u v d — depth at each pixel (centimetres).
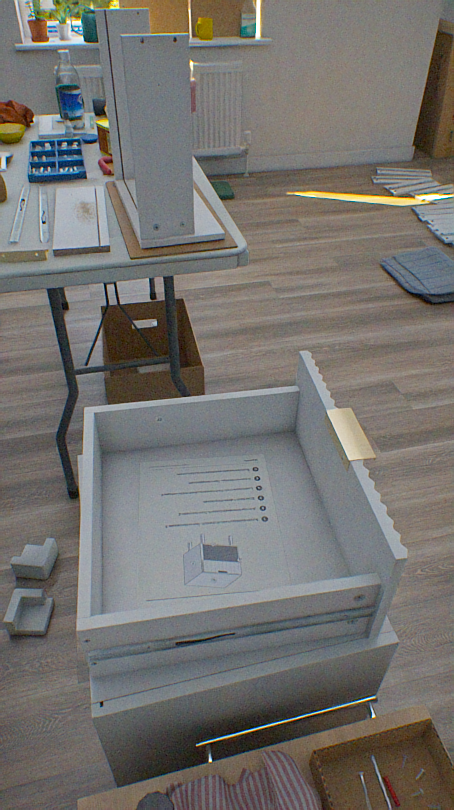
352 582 66.6
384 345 222.8
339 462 77.3
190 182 111.8
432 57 381.4
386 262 272.5
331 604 67.8
